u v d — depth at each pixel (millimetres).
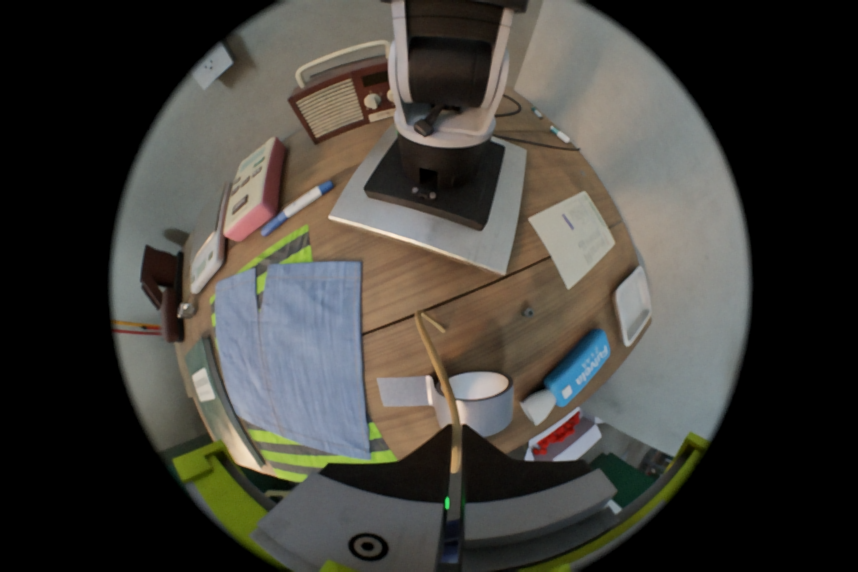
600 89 102
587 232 207
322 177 217
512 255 201
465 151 128
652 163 106
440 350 186
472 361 184
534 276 198
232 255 200
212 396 138
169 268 138
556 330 189
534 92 252
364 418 167
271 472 138
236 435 129
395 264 198
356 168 218
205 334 177
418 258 199
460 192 181
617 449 709
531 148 230
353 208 194
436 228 190
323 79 120
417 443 168
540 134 239
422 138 116
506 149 211
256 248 201
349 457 160
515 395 178
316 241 202
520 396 177
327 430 164
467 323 190
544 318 191
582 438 649
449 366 183
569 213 211
